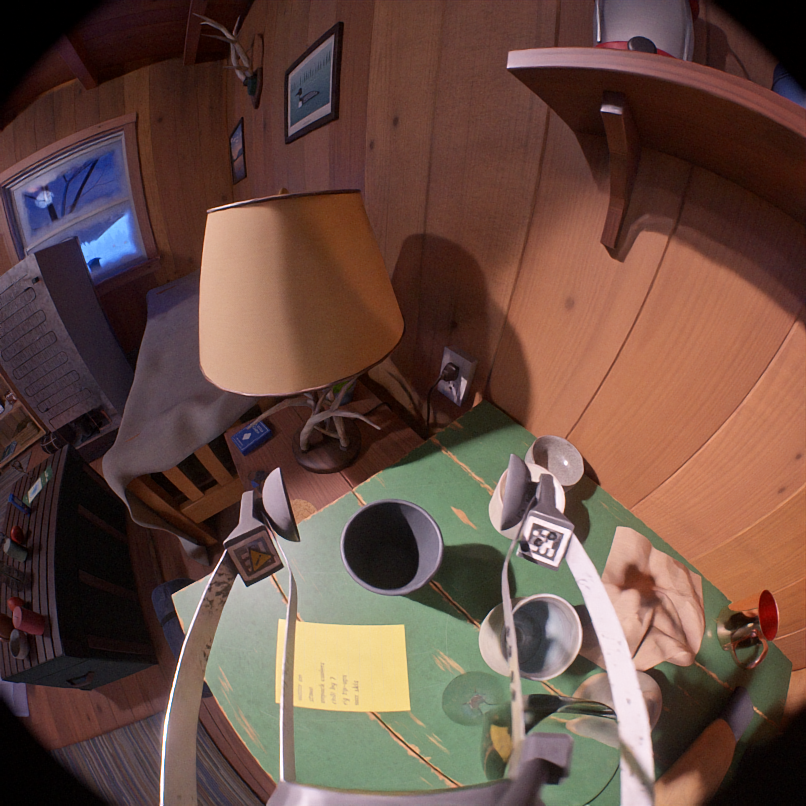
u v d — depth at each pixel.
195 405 0.581
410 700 0.164
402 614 0.236
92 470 0.687
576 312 0.314
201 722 0.318
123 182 0.861
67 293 0.593
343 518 0.317
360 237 0.275
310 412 0.688
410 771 0.099
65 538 0.362
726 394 0.179
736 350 0.155
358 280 0.284
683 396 0.230
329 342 0.282
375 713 0.151
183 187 1.196
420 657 0.200
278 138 0.667
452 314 0.499
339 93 0.378
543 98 0.129
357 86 0.339
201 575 0.752
